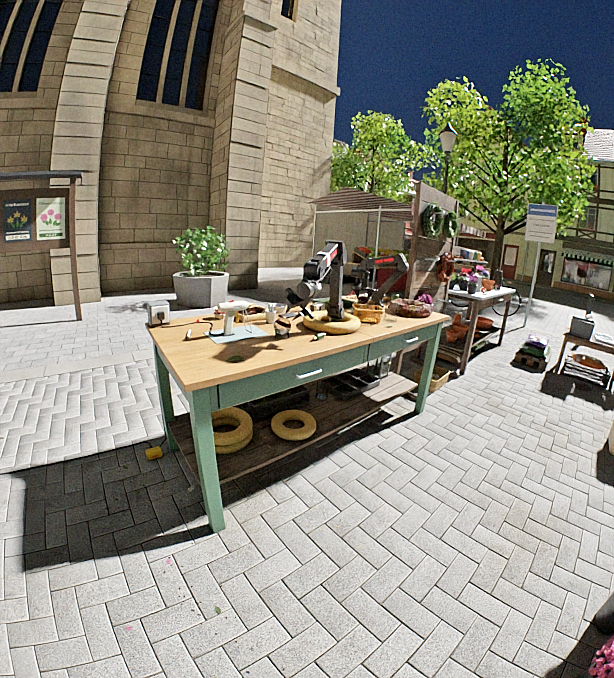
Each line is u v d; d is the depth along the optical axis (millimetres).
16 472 1040
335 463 1580
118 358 2649
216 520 1041
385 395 1964
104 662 407
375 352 1477
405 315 1834
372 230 10270
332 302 1404
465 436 1824
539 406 2173
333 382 2109
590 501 1074
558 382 2639
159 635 573
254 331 1338
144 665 451
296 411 1629
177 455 1507
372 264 1823
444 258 2465
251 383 1010
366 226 10010
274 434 1483
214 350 1085
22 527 767
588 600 555
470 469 1498
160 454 1460
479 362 3199
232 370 933
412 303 2018
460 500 1274
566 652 389
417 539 1066
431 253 2390
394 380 2199
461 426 1945
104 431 1578
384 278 7165
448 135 5632
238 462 1249
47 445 1315
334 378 2095
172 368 916
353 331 1410
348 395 1871
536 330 4879
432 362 2013
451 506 1240
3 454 1114
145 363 2618
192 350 1066
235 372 921
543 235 4580
